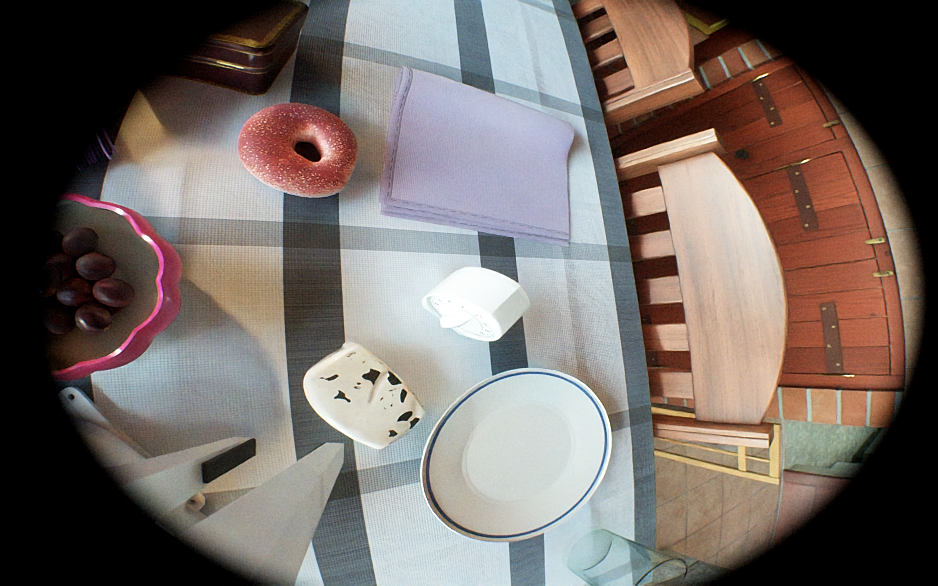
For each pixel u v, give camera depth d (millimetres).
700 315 429
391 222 308
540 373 337
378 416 255
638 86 478
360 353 256
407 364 295
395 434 258
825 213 853
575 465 348
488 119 360
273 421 244
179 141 238
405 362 295
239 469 228
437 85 325
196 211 240
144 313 205
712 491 1703
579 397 357
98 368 162
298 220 273
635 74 480
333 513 250
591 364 388
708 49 1049
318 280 273
